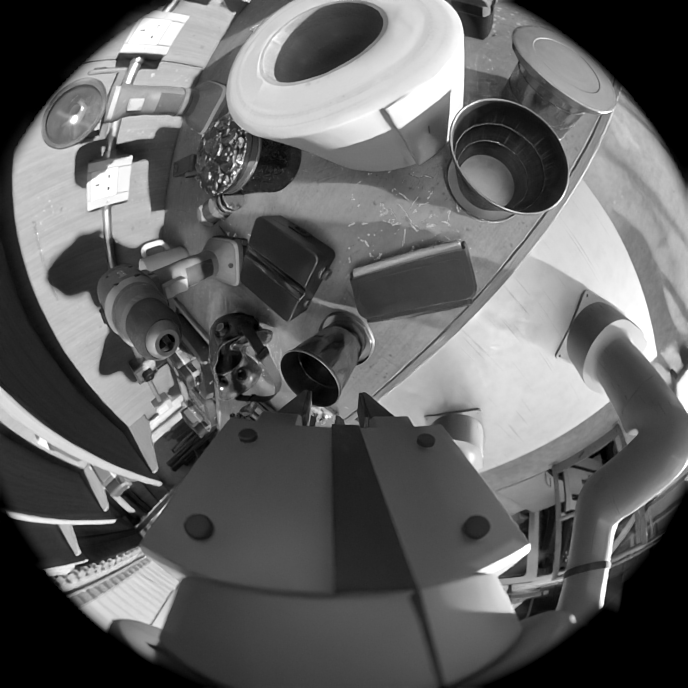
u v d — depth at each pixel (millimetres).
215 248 244
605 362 130
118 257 271
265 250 204
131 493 3899
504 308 266
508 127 56
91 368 306
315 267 189
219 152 112
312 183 183
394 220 171
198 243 305
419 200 152
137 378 463
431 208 151
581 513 67
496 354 302
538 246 199
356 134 77
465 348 326
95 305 264
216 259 244
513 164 88
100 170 106
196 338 431
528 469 1185
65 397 171
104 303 112
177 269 192
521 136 56
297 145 94
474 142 87
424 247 163
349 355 204
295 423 78
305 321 275
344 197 178
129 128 107
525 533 1451
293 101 63
